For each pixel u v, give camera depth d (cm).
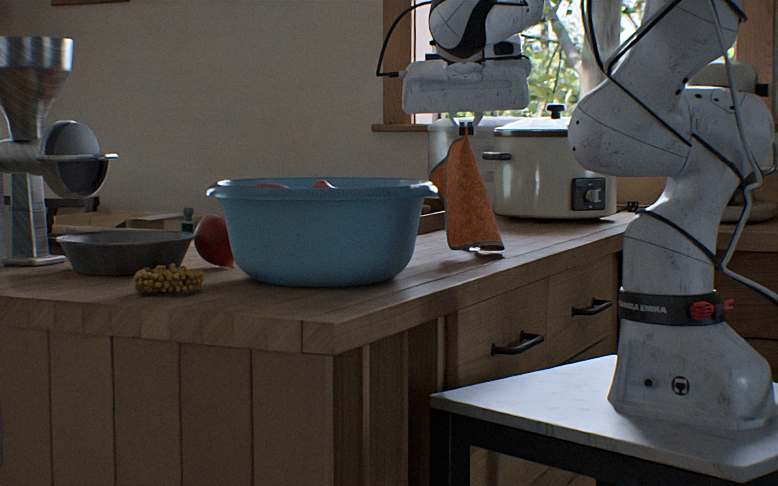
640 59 139.9
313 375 135.1
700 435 133.3
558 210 253.6
